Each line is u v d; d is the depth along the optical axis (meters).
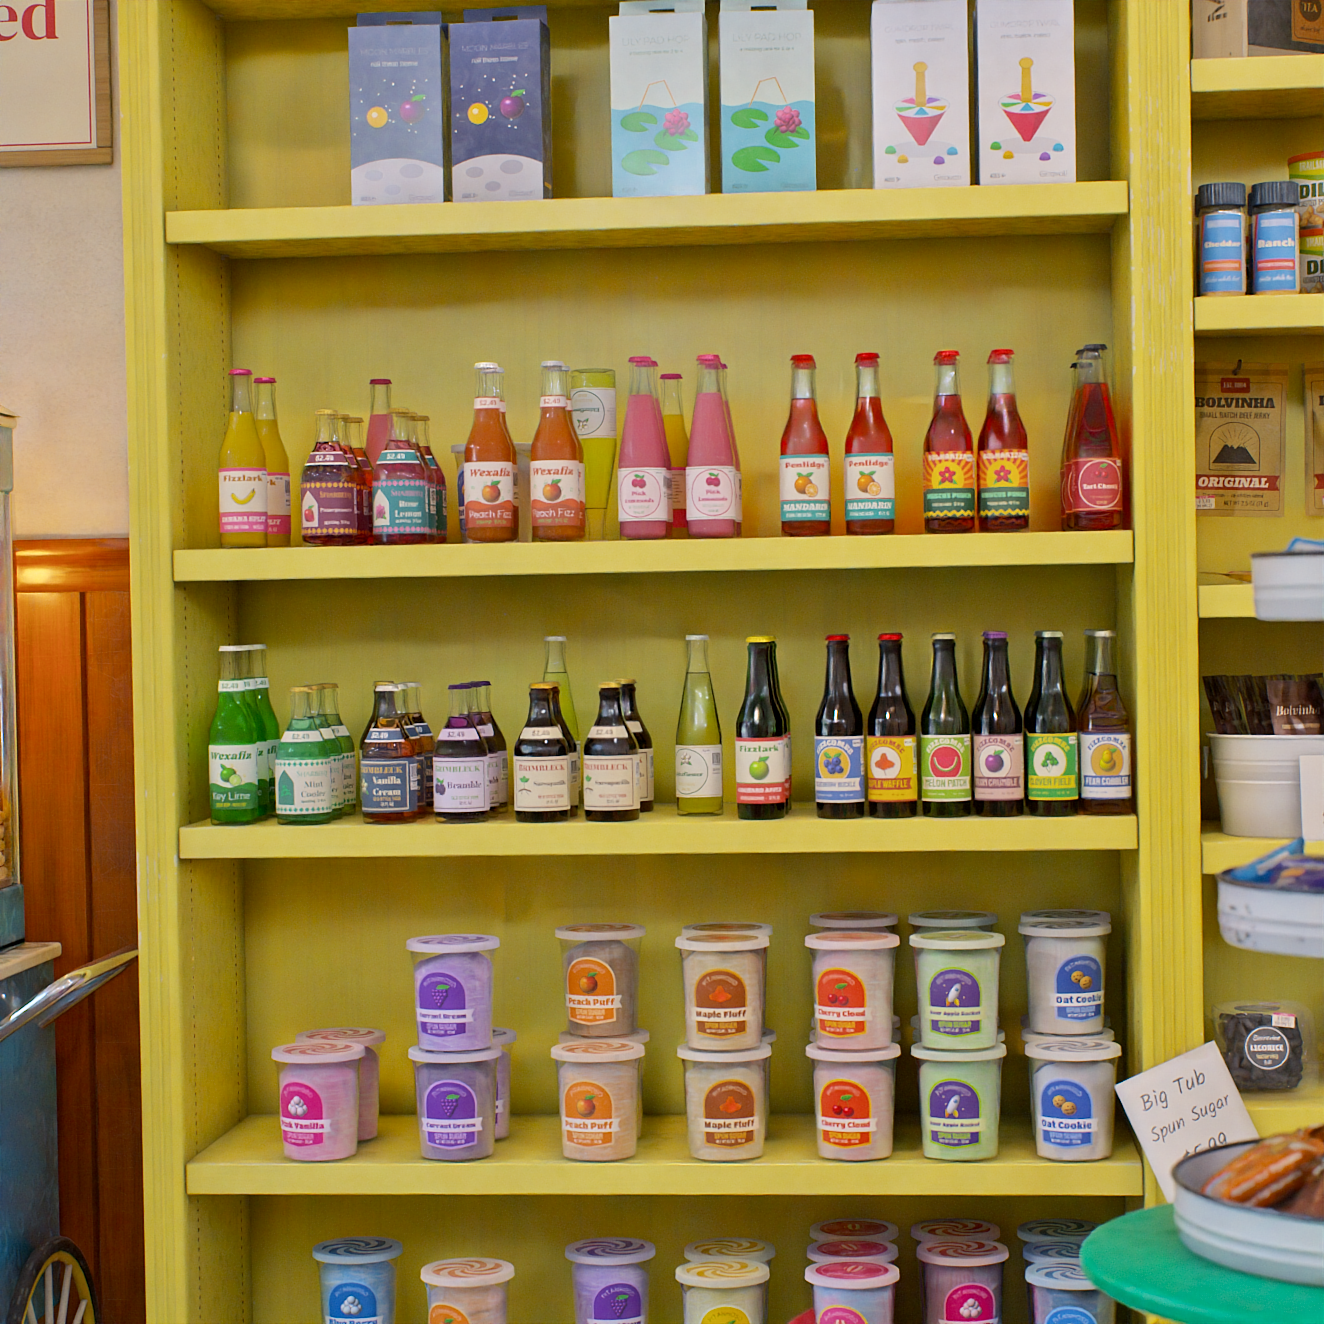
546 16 3.594
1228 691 3.614
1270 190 3.449
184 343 3.652
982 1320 3.616
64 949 3.969
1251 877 2.455
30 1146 3.745
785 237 3.776
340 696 3.906
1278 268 3.449
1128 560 3.456
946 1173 3.493
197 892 3.672
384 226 3.533
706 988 3.513
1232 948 3.800
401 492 3.547
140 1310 3.969
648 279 3.854
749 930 3.634
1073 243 3.800
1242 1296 2.219
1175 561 3.445
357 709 3.904
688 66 3.516
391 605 3.897
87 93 3.955
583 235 3.718
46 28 3.959
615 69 3.529
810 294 3.834
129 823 3.956
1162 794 3.455
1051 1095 3.483
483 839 3.538
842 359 3.832
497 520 3.543
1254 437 3.715
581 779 3.877
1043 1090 3.492
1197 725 3.446
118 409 3.969
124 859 3.957
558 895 3.884
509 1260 3.901
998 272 3.810
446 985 3.541
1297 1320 2.156
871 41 3.561
